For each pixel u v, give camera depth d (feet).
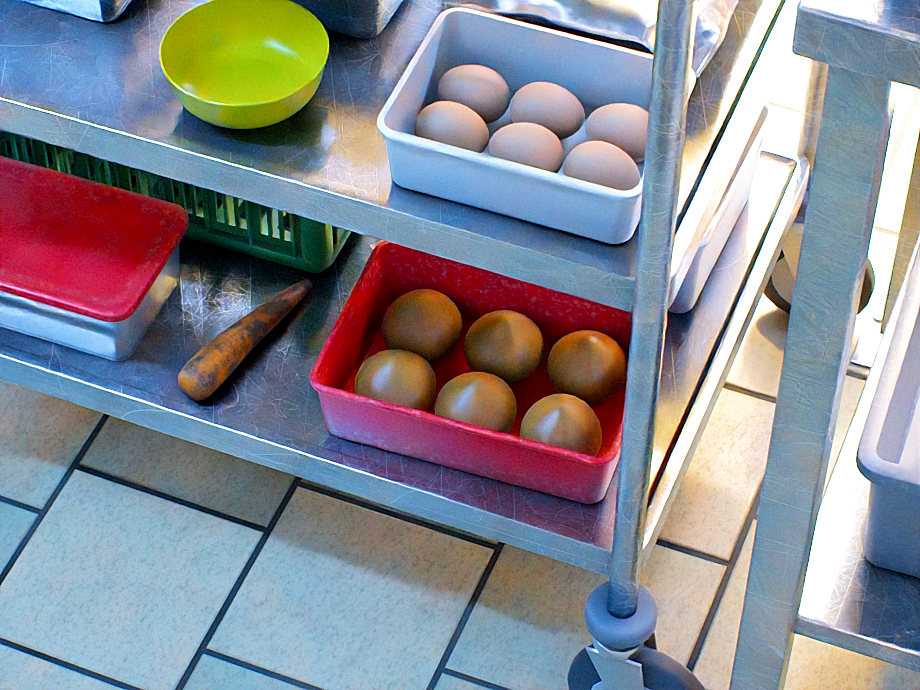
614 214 5.368
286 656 6.799
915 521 5.891
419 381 6.333
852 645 6.003
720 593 6.964
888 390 5.909
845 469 6.327
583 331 6.448
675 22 4.652
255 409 6.475
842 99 4.612
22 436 7.344
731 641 6.842
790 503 5.560
